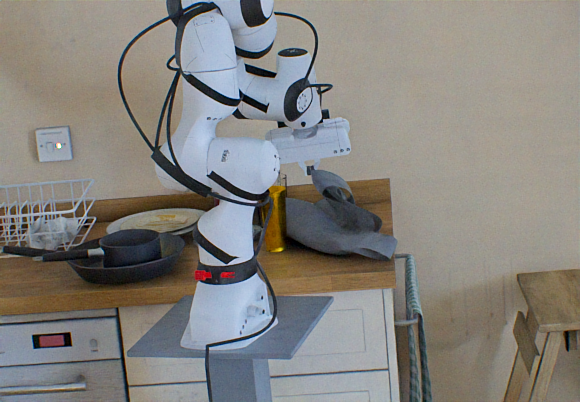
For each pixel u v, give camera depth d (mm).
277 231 3517
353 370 3397
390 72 3805
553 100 3803
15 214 3935
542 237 3896
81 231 3865
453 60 3789
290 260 3456
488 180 3864
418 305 3478
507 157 3847
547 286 3761
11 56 3842
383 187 3868
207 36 2901
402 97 3820
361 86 3818
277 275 3355
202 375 3418
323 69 3812
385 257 3391
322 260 3434
